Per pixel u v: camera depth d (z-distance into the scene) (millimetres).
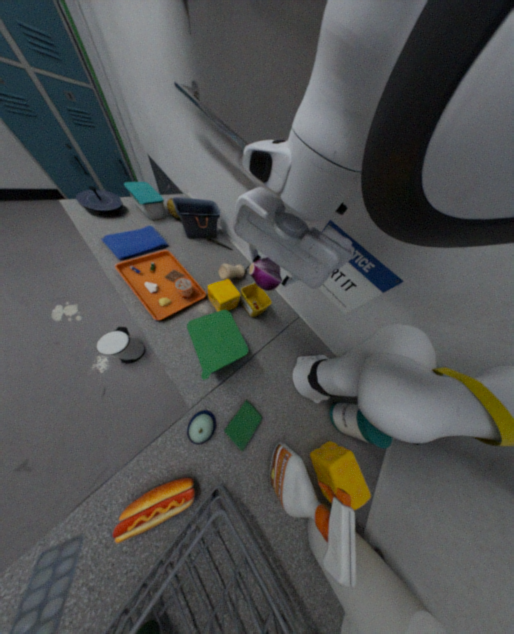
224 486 386
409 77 53
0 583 268
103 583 288
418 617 228
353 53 88
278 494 353
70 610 272
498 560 297
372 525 432
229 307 599
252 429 445
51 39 987
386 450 546
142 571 303
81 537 302
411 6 75
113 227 661
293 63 335
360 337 551
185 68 535
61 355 1086
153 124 852
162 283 599
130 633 216
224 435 433
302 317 726
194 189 874
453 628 282
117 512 325
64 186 1399
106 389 1067
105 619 276
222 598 302
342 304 535
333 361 415
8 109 1048
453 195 56
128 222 698
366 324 509
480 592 288
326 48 96
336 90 100
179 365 483
